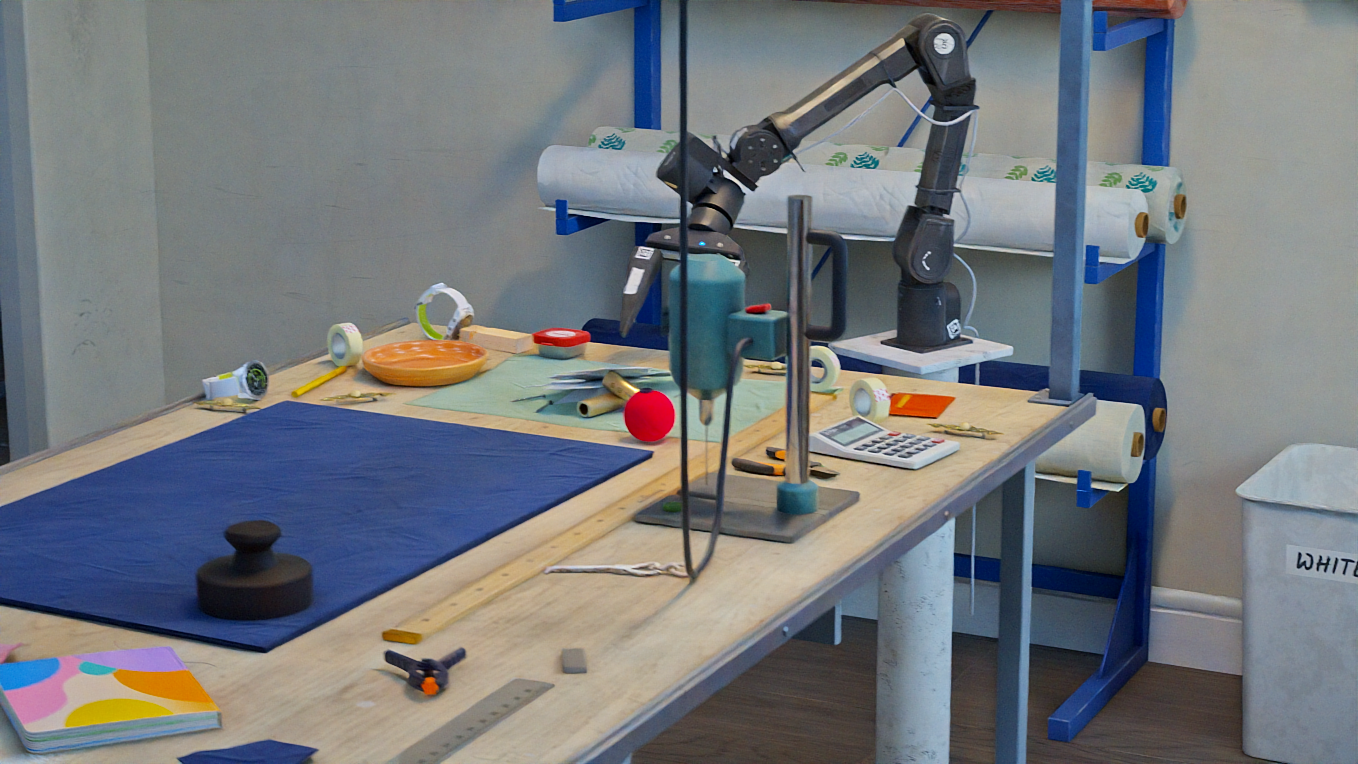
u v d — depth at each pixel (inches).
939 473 118.70
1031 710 187.80
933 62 138.40
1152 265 189.29
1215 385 191.40
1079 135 127.40
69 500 113.78
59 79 216.24
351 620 99.58
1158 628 196.59
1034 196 180.47
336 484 116.09
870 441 122.23
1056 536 199.26
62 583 102.91
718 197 138.17
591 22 207.11
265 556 99.77
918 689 146.14
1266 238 187.49
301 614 99.35
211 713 88.75
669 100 205.60
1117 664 192.20
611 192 193.76
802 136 138.82
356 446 122.10
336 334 138.27
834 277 108.81
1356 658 173.84
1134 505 193.72
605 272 211.29
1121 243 177.96
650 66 203.26
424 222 217.67
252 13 220.66
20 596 101.40
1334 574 173.11
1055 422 126.84
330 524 110.37
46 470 119.38
